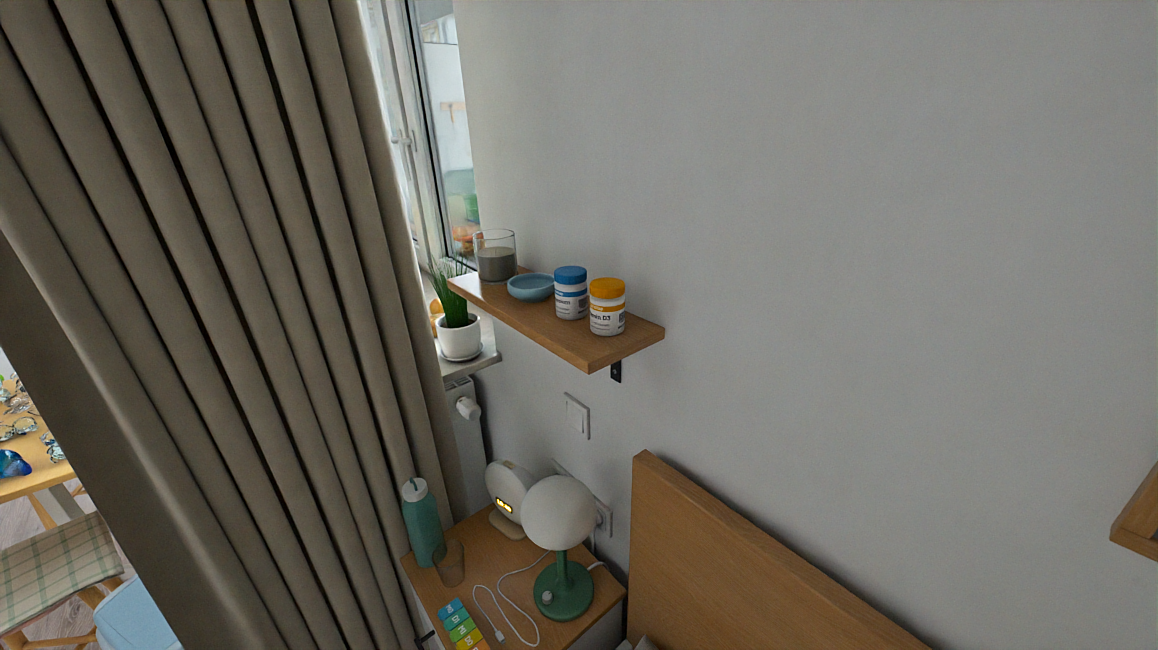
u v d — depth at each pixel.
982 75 0.343
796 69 0.440
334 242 0.757
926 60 0.365
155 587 0.766
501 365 1.212
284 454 0.816
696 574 0.717
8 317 0.580
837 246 0.461
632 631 0.954
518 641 0.869
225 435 0.747
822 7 0.409
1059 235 0.337
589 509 0.817
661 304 0.679
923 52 0.365
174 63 0.574
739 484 0.668
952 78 0.356
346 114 0.712
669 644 0.850
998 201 0.357
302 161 0.700
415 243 1.799
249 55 0.616
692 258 0.608
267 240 0.698
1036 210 0.342
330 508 0.913
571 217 0.784
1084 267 0.332
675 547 0.739
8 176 0.513
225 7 0.587
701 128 0.539
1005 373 0.387
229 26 0.596
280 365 0.766
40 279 0.548
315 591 0.955
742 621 0.664
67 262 0.569
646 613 0.883
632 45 0.579
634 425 0.826
